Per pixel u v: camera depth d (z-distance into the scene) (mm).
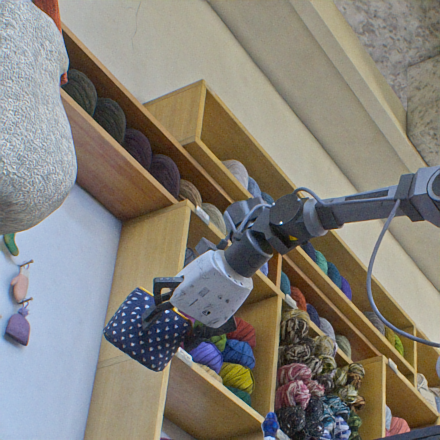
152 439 2172
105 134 2352
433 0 3638
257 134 3377
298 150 3627
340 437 2814
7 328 2135
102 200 2531
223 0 3286
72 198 2452
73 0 2657
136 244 2526
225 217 1620
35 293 2260
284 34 3389
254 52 3456
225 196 2763
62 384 2265
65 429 2240
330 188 3793
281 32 3383
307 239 1573
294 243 1579
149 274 2445
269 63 3493
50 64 1352
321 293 3140
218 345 2542
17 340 2157
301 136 3677
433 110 3703
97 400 2317
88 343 2374
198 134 2638
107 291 2481
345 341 3259
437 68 3800
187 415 2546
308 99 3623
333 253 3311
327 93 3597
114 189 2495
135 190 2495
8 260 2213
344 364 3105
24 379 2168
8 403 2113
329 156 3856
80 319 2370
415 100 3776
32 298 2195
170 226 2495
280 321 2829
